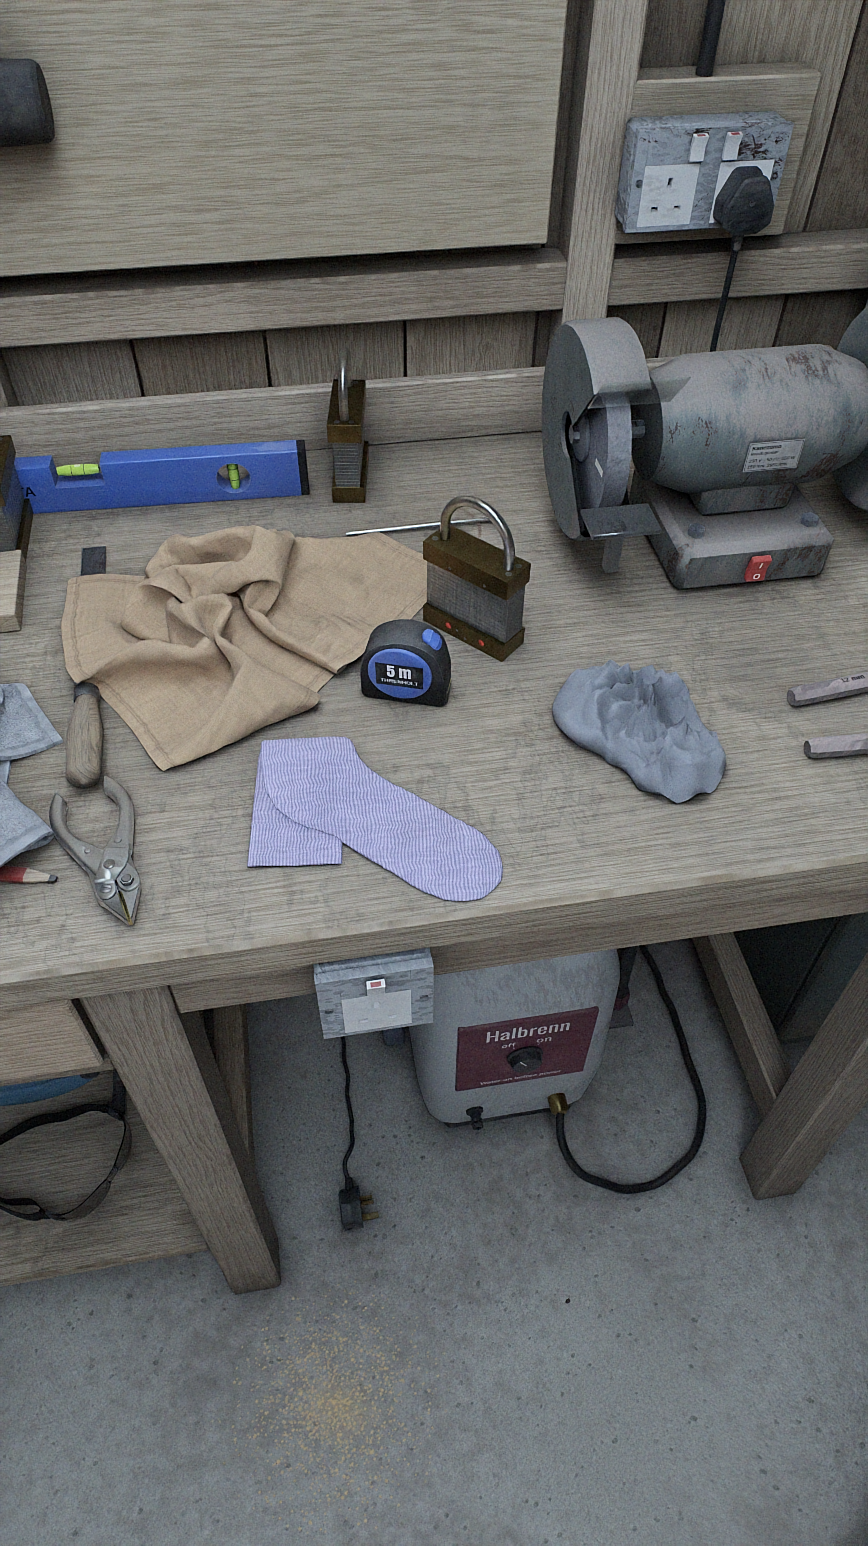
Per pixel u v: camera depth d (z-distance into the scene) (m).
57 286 0.975
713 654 0.896
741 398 0.857
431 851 0.747
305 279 0.992
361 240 0.956
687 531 0.932
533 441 1.124
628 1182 1.472
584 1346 1.332
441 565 0.860
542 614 0.930
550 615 0.929
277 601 0.927
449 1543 1.195
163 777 0.795
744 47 0.944
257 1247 1.238
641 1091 1.563
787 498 0.944
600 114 0.922
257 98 0.857
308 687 0.860
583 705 0.818
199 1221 1.139
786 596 0.950
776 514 0.951
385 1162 1.488
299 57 0.841
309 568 0.959
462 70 0.868
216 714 0.799
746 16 0.926
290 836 0.753
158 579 0.883
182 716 0.835
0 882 0.728
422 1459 1.249
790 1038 1.554
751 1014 1.448
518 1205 1.449
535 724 0.837
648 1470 1.244
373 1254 1.404
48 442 1.049
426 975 0.743
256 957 0.709
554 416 0.932
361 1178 1.472
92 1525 1.203
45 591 0.945
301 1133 1.515
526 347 1.126
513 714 0.845
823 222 1.079
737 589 0.956
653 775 0.776
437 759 0.811
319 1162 1.487
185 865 0.740
